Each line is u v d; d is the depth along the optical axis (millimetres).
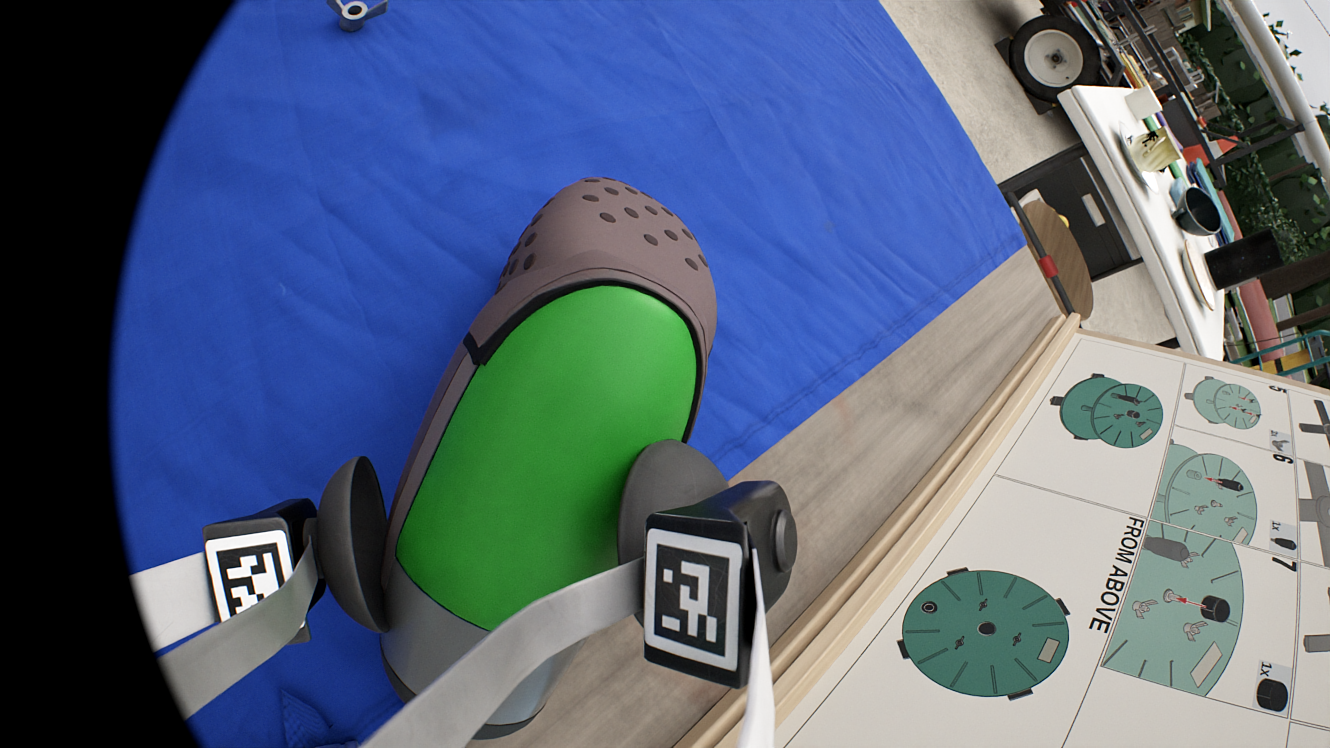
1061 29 2768
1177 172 1374
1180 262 1040
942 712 207
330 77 160
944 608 252
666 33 287
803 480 273
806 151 338
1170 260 968
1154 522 282
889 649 236
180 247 115
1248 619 218
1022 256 497
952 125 478
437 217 187
